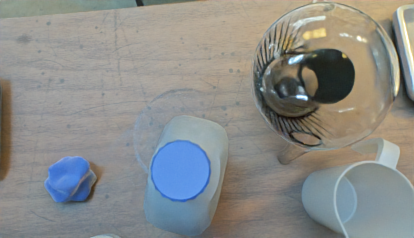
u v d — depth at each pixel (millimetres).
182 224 197
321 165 394
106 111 411
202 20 448
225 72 427
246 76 425
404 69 407
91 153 397
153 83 422
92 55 433
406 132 405
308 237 371
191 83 422
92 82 422
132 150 398
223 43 438
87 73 426
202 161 161
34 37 440
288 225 375
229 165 393
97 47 436
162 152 163
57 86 421
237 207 380
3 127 405
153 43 438
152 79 424
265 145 400
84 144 400
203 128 211
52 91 419
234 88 421
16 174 389
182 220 193
